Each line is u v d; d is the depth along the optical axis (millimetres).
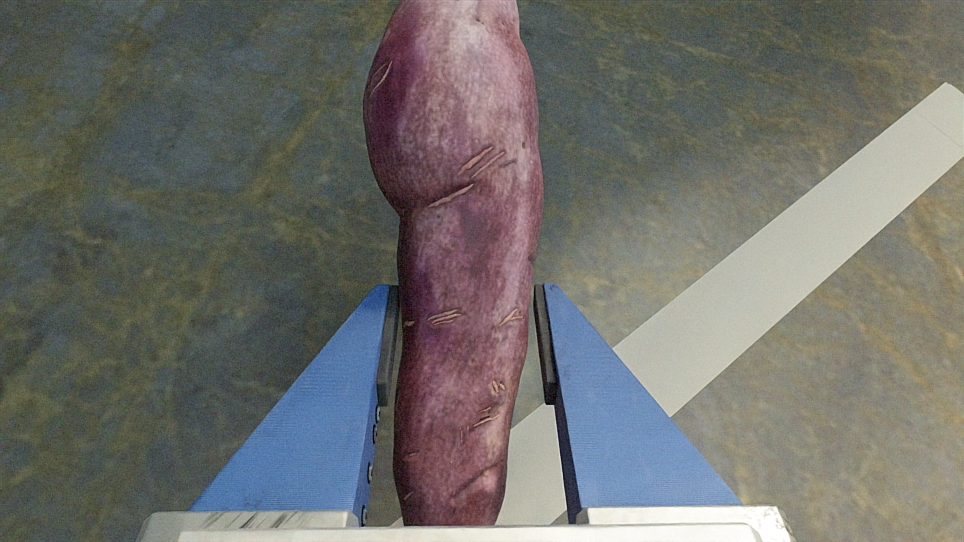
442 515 151
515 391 161
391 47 155
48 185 299
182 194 304
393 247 303
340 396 137
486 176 152
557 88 356
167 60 338
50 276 280
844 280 319
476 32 153
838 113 369
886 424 288
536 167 160
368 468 131
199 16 354
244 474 120
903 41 401
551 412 275
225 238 296
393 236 305
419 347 156
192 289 284
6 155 304
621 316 298
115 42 340
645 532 88
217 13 356
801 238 328
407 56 152
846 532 265
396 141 152
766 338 301
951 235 338
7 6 344
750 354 296
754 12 400
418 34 153
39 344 267
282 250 296
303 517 110
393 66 153
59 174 302
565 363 146
